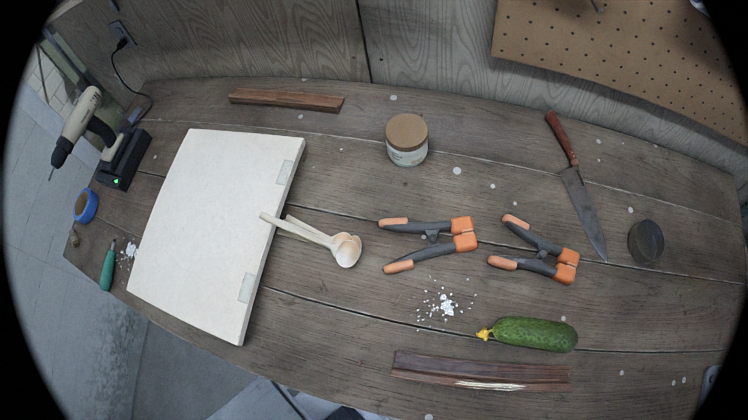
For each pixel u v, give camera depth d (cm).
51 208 81.9
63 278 88.8
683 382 38.0
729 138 45.1
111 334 116.4
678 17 30.1
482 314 51.2
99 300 110.0
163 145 74.3
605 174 58.4
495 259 52.1
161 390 128.0
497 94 66.7
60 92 210.1
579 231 54.5
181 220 57.1
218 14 60.6
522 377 45.2
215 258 53.2
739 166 49.5
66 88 216.7
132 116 81.8
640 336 44.6
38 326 72.4
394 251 57.2
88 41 70.4
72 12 56.8
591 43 43.8
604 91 54.5
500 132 64.6
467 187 60.5
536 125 64.5
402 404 46.6
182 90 82.4
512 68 58.8
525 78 59.9
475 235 54.3
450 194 60.3
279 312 54.7
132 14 60.4
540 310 50.1
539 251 52.2
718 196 51.8
